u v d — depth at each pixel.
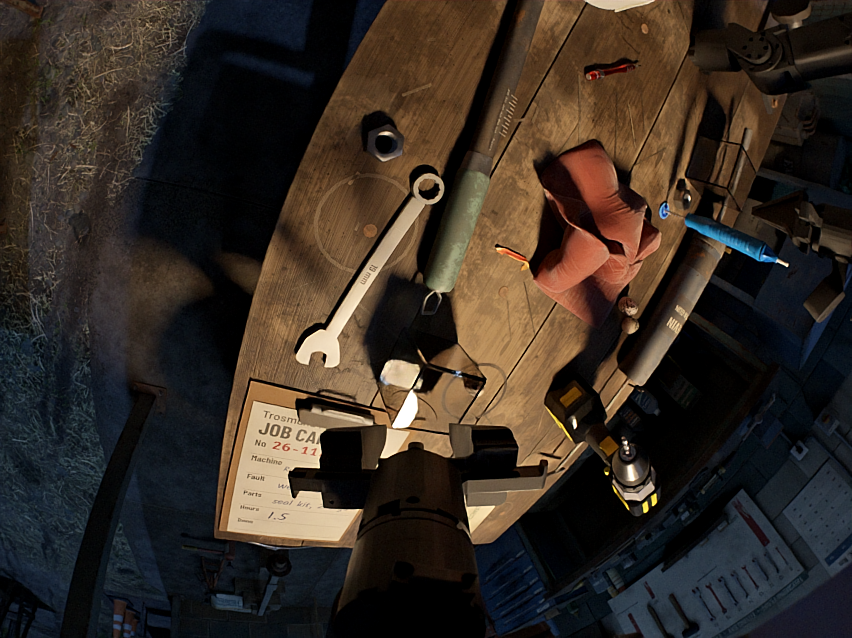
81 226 0.727
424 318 0.363
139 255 0.876
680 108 0.229
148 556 1.945
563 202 0.267
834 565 0.600
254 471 0.435
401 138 0.226
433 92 0.214
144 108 0.583
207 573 2.020
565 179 0.286
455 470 0.194
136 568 2.036
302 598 2.905
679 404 1.621
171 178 0.764
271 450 0.419
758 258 0.210
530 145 0.260
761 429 0.846
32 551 1.637
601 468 2.282
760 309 0.934
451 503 0.152
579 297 0.392
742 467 1.293
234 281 1.052
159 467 1.461
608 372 0.509
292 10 0.520
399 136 0.225
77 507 1.479
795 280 0.749
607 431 0.448
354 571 0.116
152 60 0.489
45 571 1.854
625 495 0.367
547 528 2.489
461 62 0.197
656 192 0.311
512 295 0.370
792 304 0.775
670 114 0.236
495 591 2.301
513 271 0.350
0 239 0.585
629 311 0.395
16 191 0.528
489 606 2.341
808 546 0.778
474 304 0.367
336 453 0.226
